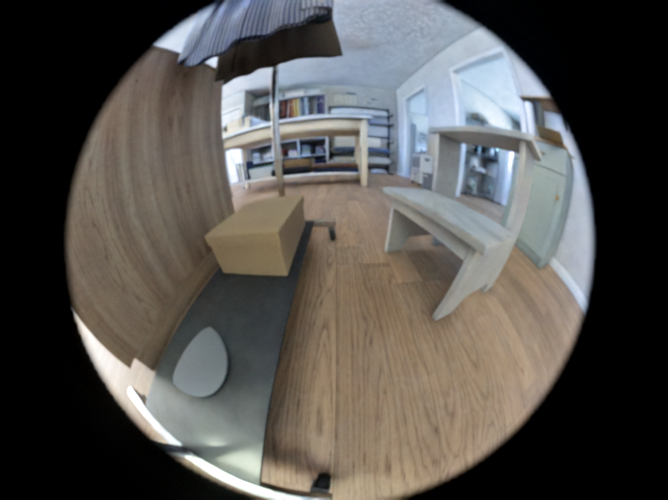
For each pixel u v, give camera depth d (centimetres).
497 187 167.9
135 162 11.9
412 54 88.9
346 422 13.8
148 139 13.3
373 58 129.4
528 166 11.0
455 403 10.9
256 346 19.9
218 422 6.5
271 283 33.2
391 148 341.8
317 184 205.1
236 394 11.9
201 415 6.2
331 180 236.3
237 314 25.1
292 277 35.0
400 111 268.3
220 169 50.8
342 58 139.4
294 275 35.6
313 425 13.3
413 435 8.4
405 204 41.7
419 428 9.4
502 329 19.7
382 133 322.4
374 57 125.6
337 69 180.7
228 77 23.9
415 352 24.6
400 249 59.0
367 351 26.9
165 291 25.5
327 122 144.5
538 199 26.6
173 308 27.5
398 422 12.0
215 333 19.9
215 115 37.2
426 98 154.7
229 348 18.6
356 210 102.5
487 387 9.6
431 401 13.8
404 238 56.4
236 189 258.9
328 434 11.6
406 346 26.4
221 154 49.2
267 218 35.8
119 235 10.9
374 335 30.2
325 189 170.0
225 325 22.5
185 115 22.9
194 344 15.6
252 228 31.1
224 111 227.0
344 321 34.2
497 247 16.4
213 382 11.7
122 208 11.2
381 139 331.5
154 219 22.8
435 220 27.4
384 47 90.8
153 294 20.8
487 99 97.9
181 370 10.5
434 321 30.4
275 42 17.8
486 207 136.0
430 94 140.7
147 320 16.2
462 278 22.7
